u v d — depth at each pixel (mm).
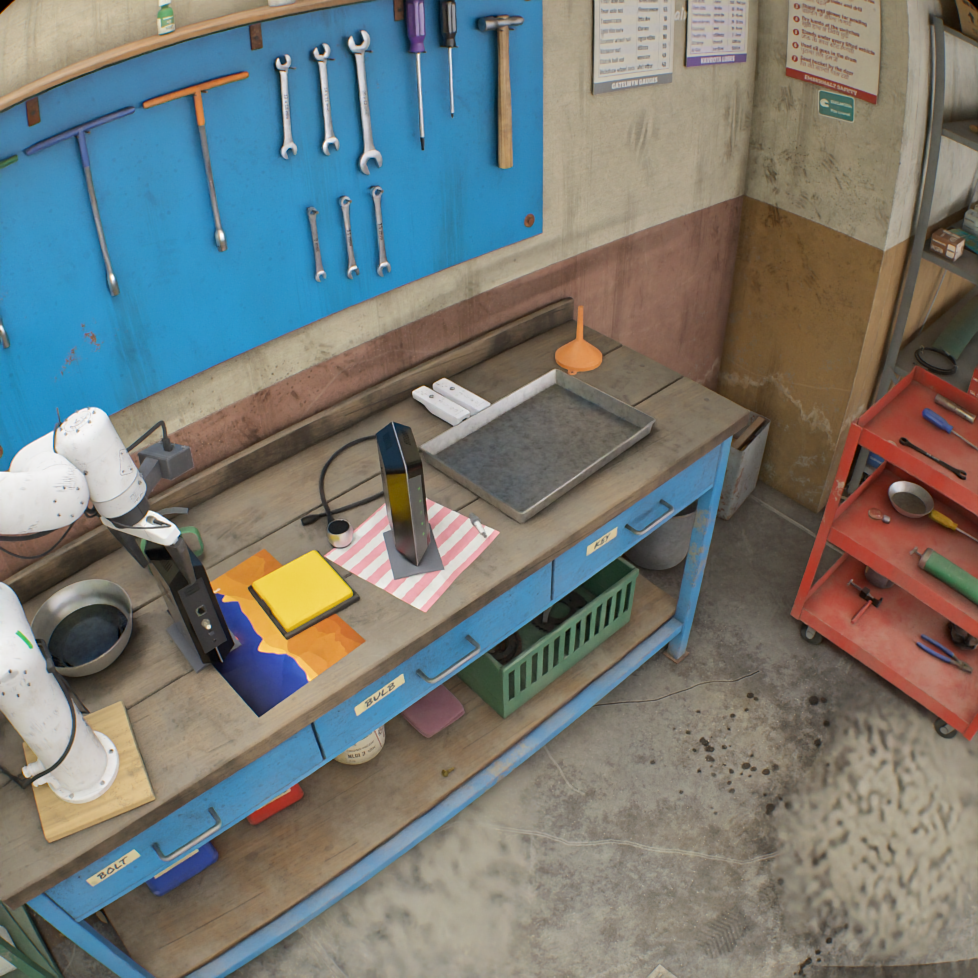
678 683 2190
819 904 1671
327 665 1220
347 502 1502
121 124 1028
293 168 1286
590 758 2023
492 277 1778
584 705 1958
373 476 1560
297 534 1439
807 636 2254
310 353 1546
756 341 2552
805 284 2294
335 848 1658
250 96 1153
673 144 1958
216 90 1106
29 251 1032
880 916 1620
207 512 1489
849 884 1700
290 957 1622
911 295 2208
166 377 1329
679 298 2341
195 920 1510
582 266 1968
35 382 1151
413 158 1443
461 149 1506
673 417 1684
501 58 1415
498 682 1830
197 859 1568
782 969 1557
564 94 1624
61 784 1003
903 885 1673
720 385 2769
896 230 2018
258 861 1628
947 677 2017
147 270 1200
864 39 1676
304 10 1021
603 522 1488
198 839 1106
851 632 2162
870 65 1716
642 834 1855
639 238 2065
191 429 1440
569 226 1860
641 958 1615
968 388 2222
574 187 1802
